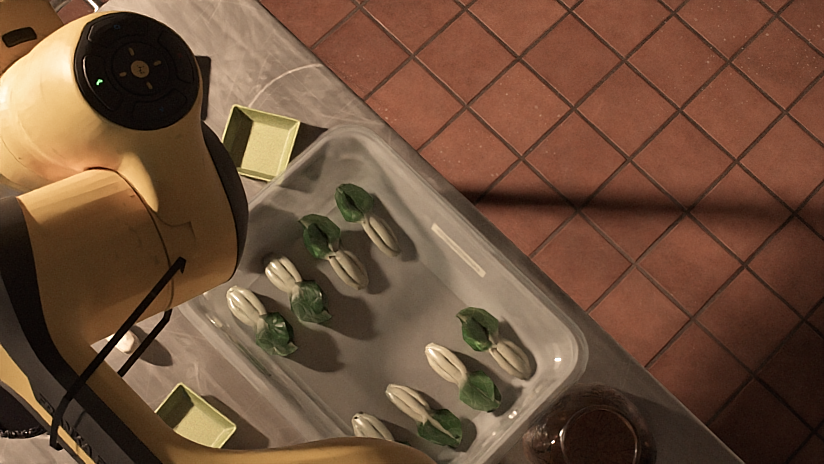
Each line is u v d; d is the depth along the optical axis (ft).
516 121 7.943
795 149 7.990
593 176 7.867
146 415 1.978
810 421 7.508
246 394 4.458
